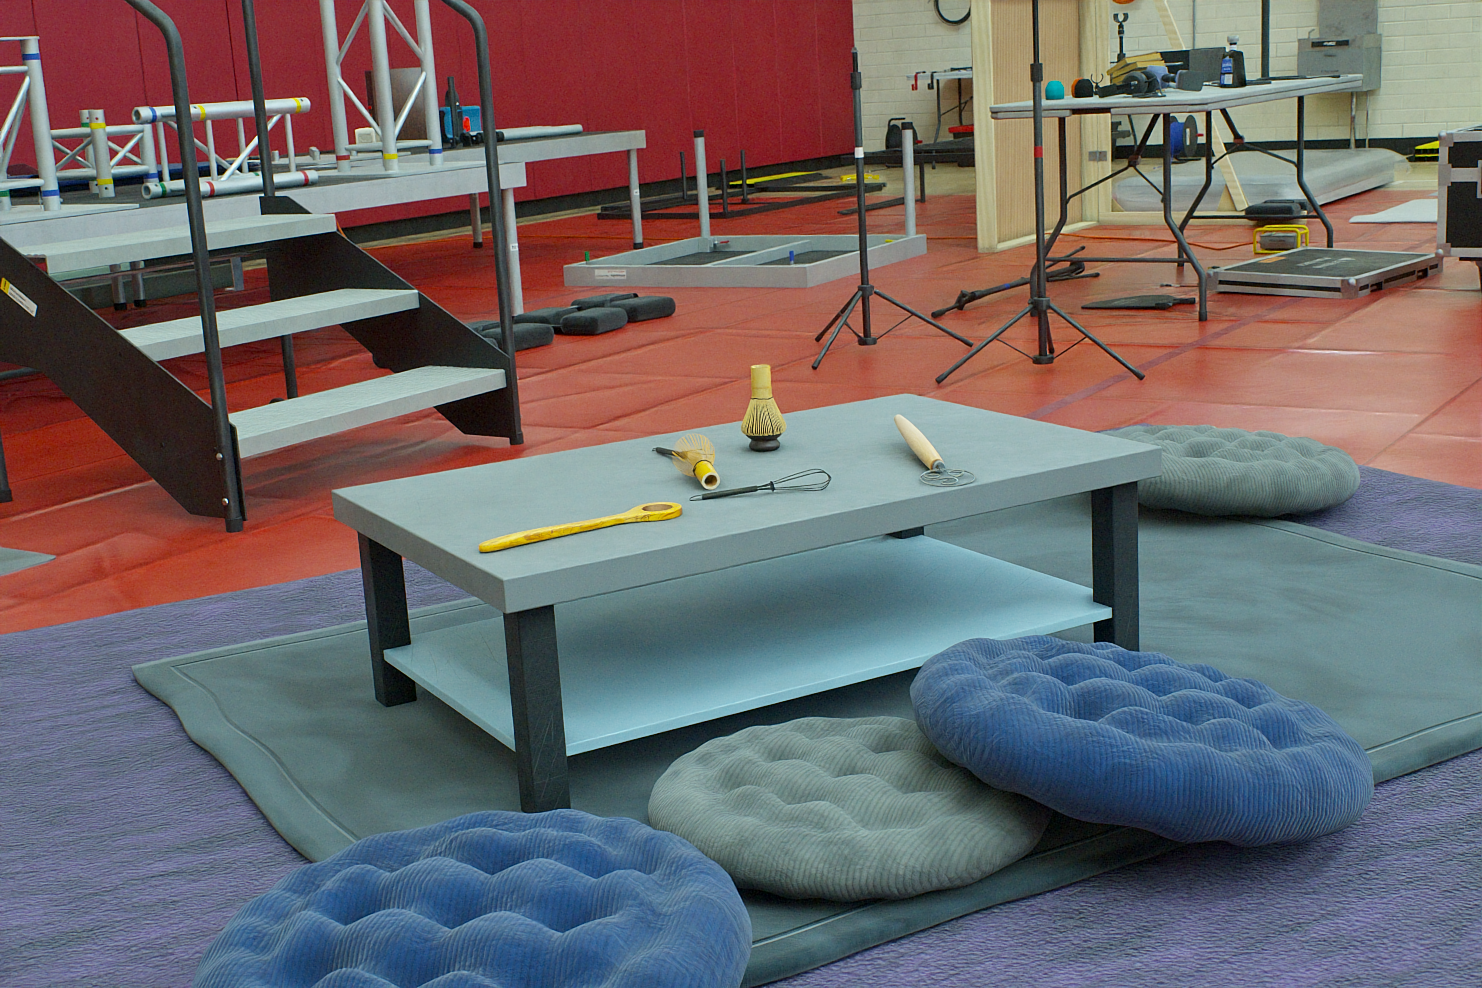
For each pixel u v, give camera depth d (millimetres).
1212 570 3269
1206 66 7307
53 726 2863
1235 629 2941
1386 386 4942
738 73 14291
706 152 14019
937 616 2809
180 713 2824
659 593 3020
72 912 2203
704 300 7562
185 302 8622
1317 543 3370
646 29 13286
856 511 2497
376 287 5009
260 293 8808
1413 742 2419
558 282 8514
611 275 8227
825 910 2046
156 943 2111
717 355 6138
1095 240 8902
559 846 1932
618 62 13048
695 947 1739
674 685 2570
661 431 4931
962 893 2068
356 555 3835
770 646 2714
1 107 9059
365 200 6404
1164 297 6778
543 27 12353
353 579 3564
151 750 2733
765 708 2714
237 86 10257
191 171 3923
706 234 9270
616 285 8226
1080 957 1950
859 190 5881
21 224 5295
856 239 8922
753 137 14531
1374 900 2037
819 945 1967
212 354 4011
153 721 2858
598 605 2974
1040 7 9049
